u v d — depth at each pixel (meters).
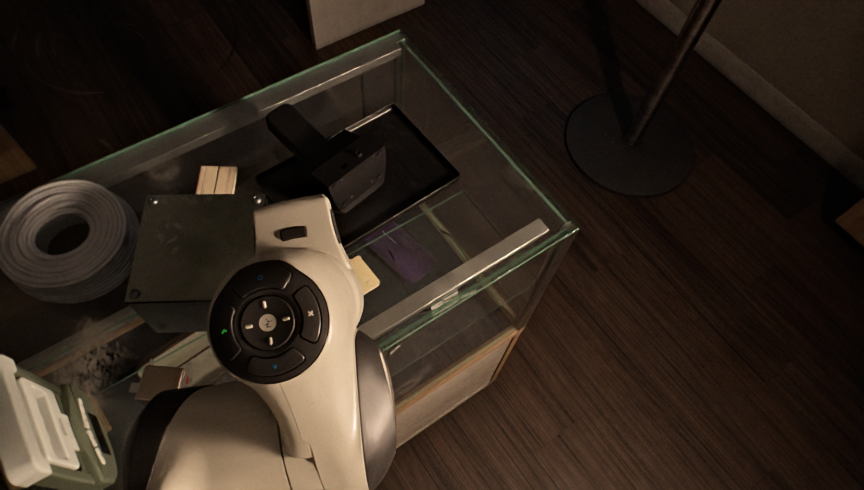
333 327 0.342
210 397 0.391
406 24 2.433
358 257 0.839
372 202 0.890
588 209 2.055
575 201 2.068
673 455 1.678
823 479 1.671
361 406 0.376
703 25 1.681
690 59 2.431
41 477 0.540
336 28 2.310
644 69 2.389
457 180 0.913
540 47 2.414
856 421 1.755
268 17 2.406
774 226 2.066
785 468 1.679
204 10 2.404
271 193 0.887
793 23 2.079
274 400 0.344
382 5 2.360
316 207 0.487
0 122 2.086
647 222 2.044
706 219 2.064
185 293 0.696
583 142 2.166
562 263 1.949
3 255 0.759
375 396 0.385
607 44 2.445
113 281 0.790
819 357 1.844
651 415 1.729
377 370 0.392
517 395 1.734
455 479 1.615
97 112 2.131
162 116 2.139
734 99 2.340
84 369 0.752
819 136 2.191
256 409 0.377
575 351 1.808
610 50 2.429
